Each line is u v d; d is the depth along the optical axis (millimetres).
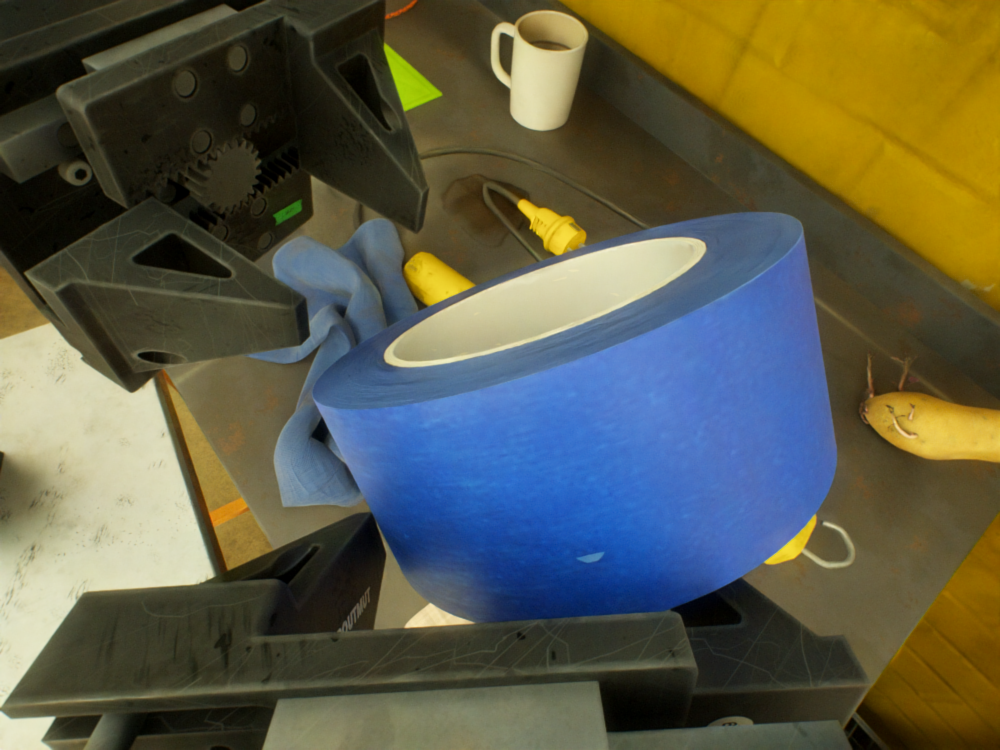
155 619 74
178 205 154
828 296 552
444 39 719
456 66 692
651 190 608
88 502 464
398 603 384
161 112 117
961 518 447
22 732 385
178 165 129
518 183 598
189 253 127
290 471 386
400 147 150
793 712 87
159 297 116
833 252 554
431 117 641
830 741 61
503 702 63
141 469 481
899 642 396
